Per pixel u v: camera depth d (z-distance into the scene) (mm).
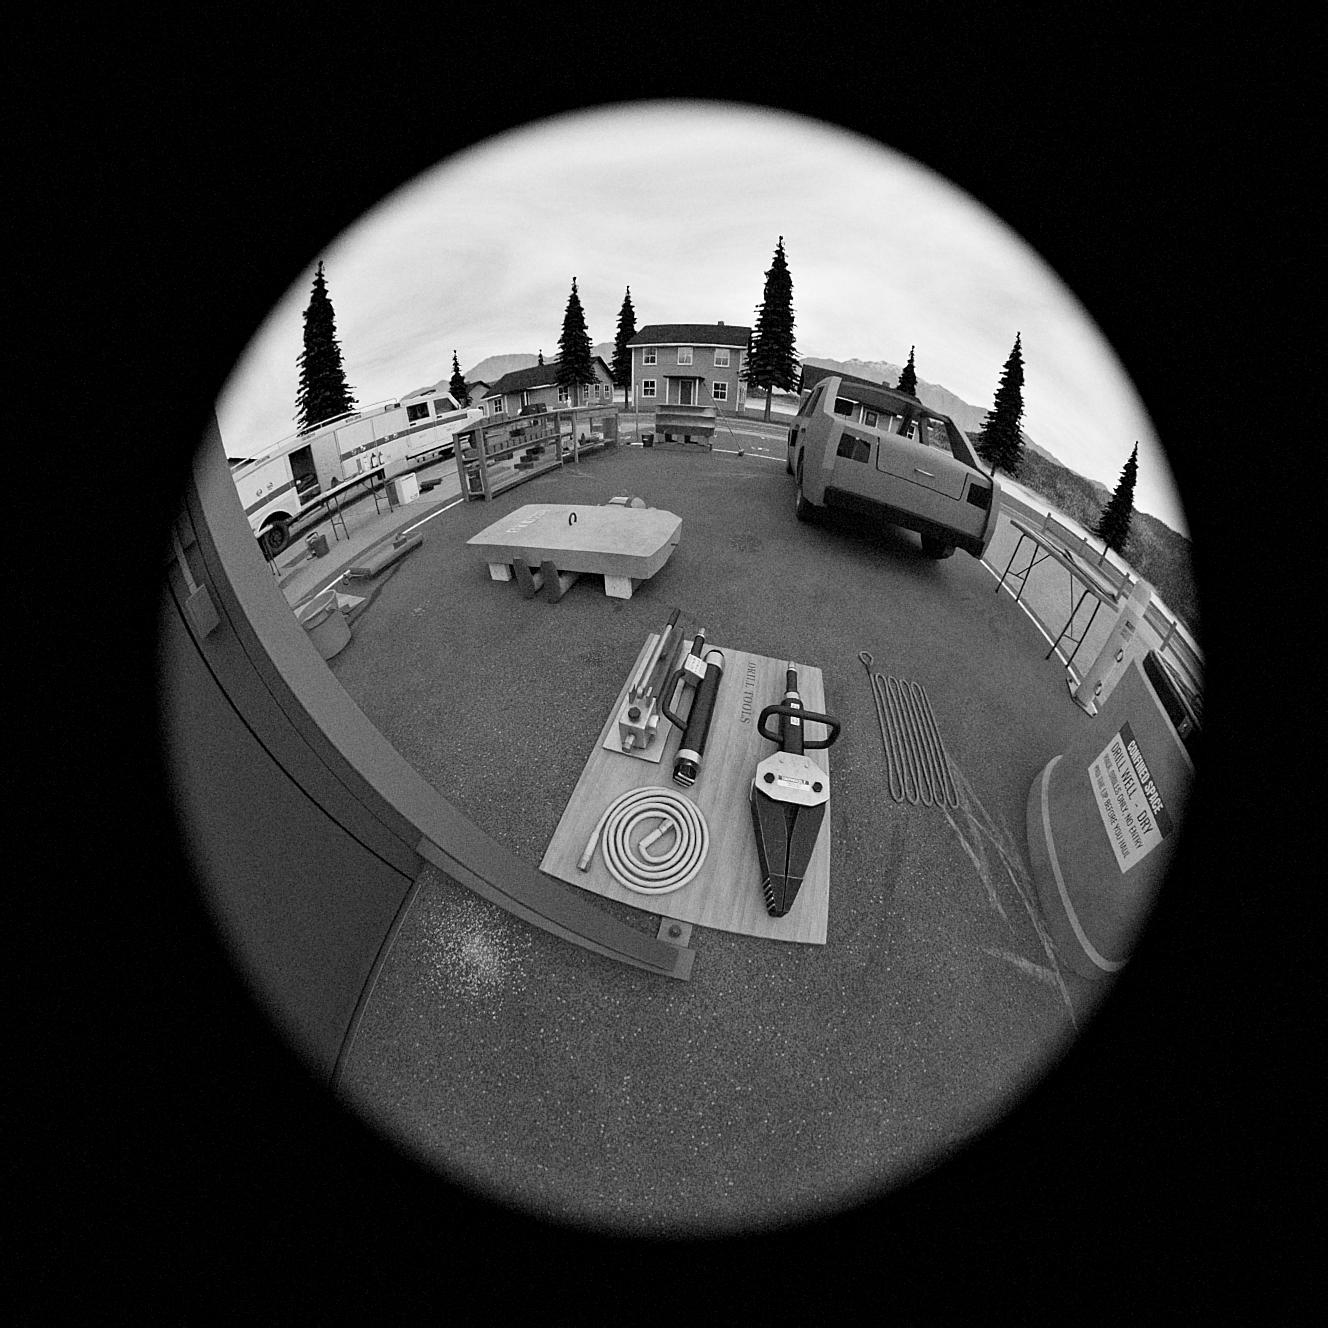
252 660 262
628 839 868
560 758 1076
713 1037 526
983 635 1799
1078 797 587
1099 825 444
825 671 1439
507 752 1073
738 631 1617
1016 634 1883
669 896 771
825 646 1570
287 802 335
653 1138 328
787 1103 383
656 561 1671
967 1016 427
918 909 706
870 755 1117
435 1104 266
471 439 8459
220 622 185
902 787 1003
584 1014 550
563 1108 362
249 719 258
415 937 589
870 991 566
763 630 1634
